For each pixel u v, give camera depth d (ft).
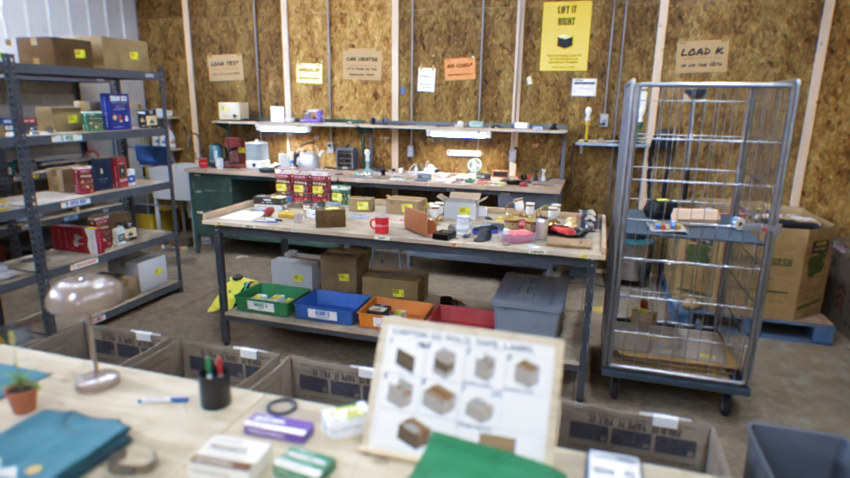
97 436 4.501
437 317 11.565
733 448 8.859
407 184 16.452
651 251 16.346
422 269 18.012
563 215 12.150
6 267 11.869
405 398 4.559
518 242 9.955
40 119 12.589
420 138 18.692
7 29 16.374
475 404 4.407
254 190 19.703
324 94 19.342
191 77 20.671
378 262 18.715
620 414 6.583
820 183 15.589
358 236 10.506
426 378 4.557
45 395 5.318
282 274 13.384
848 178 15.365
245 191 19.199
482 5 17.081
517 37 17.003
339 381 7.659
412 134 18.742
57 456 4.231
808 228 13.135
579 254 9.365
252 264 18.280
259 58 19.754
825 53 14.820
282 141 20.237
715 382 9.523
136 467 4.200
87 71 12.148
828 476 5.866
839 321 13.539
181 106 21.158
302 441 4.619
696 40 15.683
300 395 7.917
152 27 20.745
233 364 8.151
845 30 14.629
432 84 18.153
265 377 7.210
